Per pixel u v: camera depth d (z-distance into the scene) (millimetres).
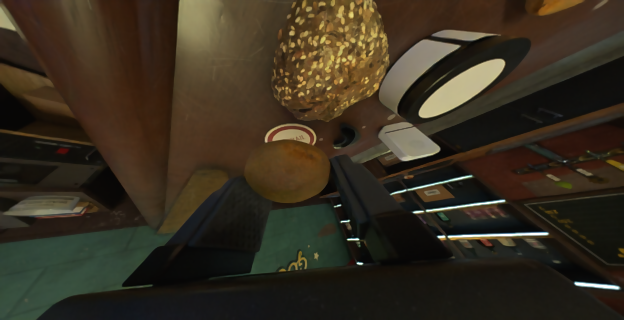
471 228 1317
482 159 1402
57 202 457
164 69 88
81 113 97
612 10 115
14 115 668
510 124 1001
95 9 56
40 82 612
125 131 115
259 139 190
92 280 601
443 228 1451
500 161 1315
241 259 53
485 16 100
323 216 2099
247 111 140
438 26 101
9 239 539
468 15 98
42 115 745
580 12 111
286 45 81
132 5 59
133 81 84
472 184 1393
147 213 402
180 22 74
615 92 766
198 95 114
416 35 103
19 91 628
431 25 99
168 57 83
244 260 54
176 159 197
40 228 593
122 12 59
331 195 2094
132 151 140
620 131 971
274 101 135
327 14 67
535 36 124
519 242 1119
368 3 69
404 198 1783
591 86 821
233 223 51
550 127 868
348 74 94
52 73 75
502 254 1158
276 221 1453
